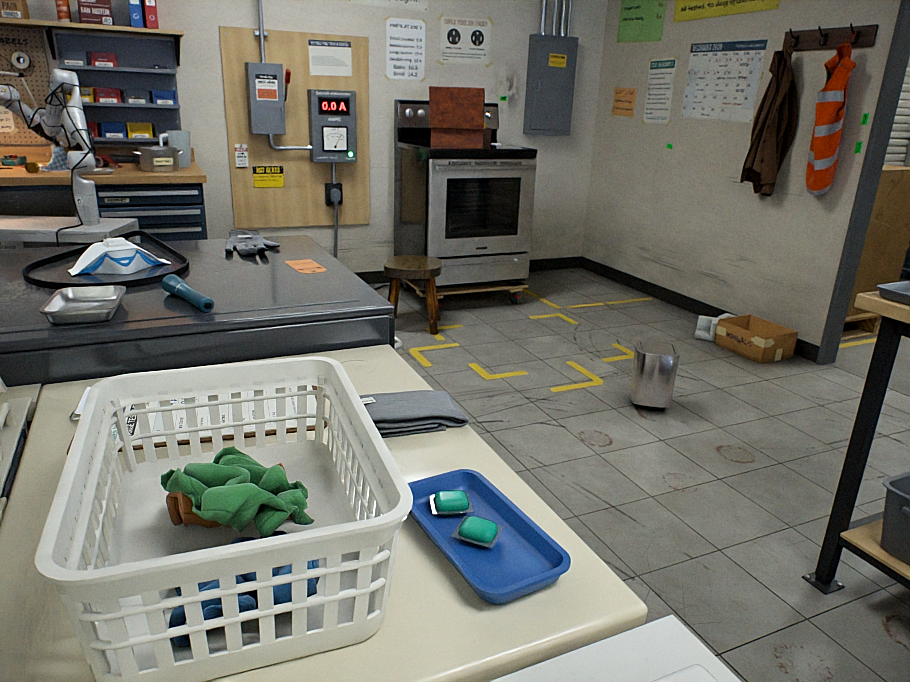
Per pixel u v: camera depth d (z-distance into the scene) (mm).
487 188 4859
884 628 1866
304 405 812
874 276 4214
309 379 806
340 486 743
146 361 1076
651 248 4963
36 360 1008
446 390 3267
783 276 3953
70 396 977
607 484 2517
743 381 3517
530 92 5001
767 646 1787
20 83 3744
